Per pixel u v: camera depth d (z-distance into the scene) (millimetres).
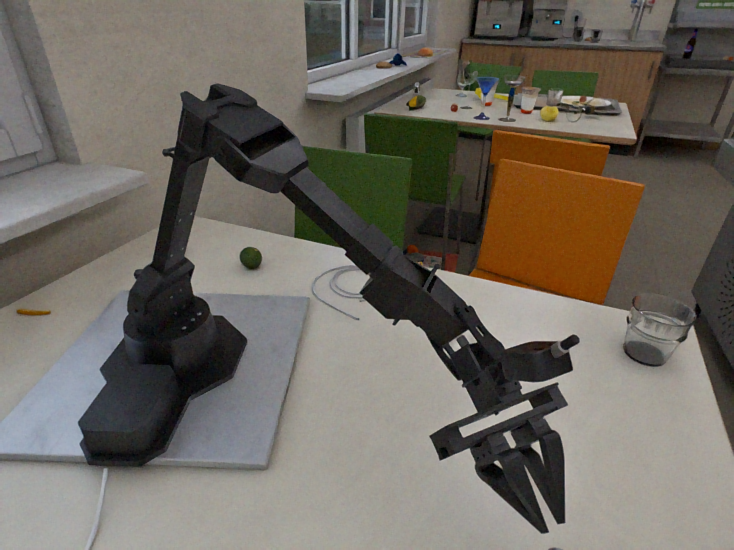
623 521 536
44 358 757
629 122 2200
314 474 580
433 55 3084
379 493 559
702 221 3010
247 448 595
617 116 2306
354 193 1498
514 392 450
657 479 583
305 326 836
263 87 1677
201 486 565
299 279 972
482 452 444
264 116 509
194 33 1329
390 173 1436
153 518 531
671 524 534
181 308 700
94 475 577
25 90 1022
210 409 650
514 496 436
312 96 1940
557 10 4042
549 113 2182
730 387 1742
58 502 548
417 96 2400
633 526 531
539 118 2261
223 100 485
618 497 561
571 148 1600
